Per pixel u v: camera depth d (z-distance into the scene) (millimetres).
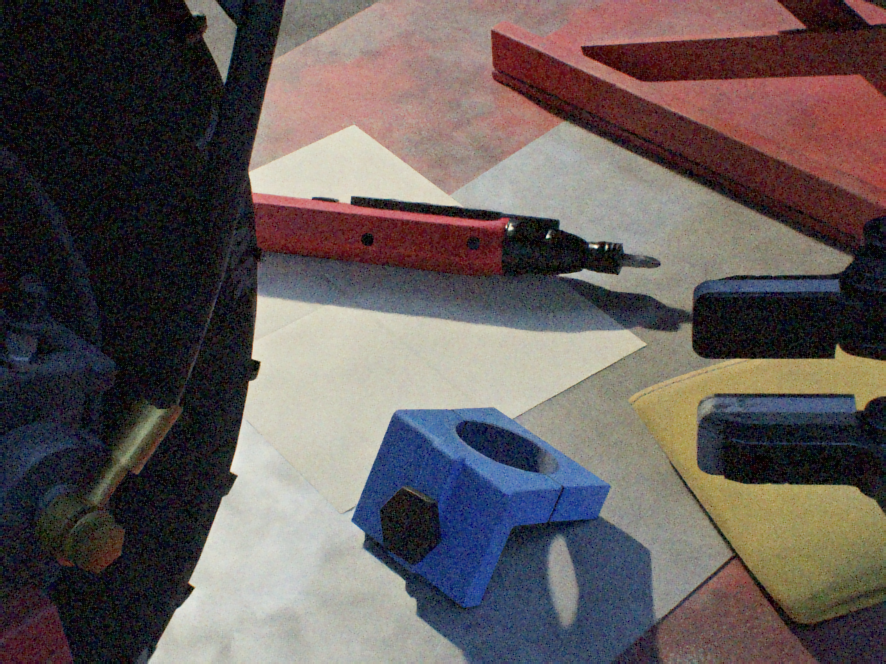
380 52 1057
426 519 734
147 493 601
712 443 459
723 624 725
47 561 524
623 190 942
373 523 764
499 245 876
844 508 735
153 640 635
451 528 737
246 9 445
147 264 556
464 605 732
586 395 828
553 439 809
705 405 456
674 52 942
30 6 478
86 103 509
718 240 906
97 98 510
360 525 768
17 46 484
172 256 559
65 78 500
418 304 884
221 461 616
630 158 962
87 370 529
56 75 497
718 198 931
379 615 740
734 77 920
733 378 796
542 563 755
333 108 1017
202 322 497
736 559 750
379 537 761
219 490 626
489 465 735
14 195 527
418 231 886
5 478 503
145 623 624
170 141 534
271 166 978
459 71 1037
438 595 746
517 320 870
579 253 873
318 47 1066
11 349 509
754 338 494
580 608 735
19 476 503
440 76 1034
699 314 490
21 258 552
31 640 555
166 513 610
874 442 446
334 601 747
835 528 728
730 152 922
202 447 605
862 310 487
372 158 978
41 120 505
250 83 451
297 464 808
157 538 612
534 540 765
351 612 742
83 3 490
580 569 751
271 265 915
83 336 566
